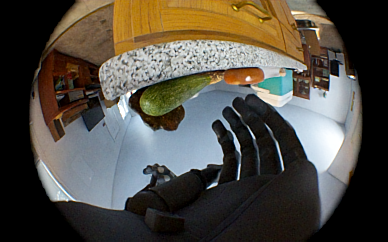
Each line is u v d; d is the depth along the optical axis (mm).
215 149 2143
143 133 3462
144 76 79
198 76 217
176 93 163
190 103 5667
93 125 1337
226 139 189
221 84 7133
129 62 69
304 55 1619
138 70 75
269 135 123
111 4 269
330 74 939
